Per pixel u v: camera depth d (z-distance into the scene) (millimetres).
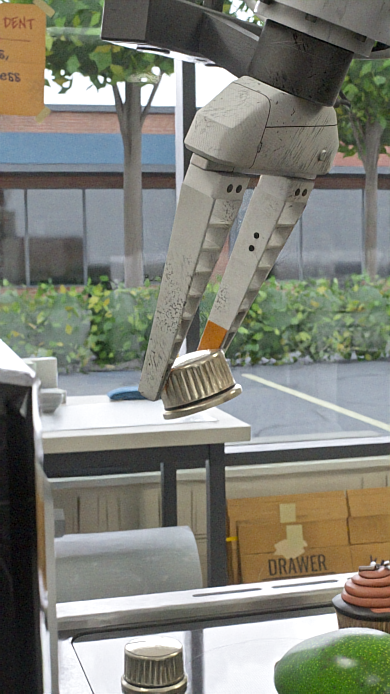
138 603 844
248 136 493
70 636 800
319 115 541
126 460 2441
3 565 200
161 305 544
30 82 2977
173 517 3012
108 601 850
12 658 202
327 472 3263
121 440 2377
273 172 552
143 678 694
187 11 527
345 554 3190
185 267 527
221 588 879
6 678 202
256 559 3121
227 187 508
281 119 510
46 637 212
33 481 203
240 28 548
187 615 841
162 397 578
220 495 2503
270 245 582
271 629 814
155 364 559
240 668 738
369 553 3209
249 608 855
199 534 3174
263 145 506
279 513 3176
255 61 520
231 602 851
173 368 564
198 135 492
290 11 494
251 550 3123
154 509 3131
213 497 2499
